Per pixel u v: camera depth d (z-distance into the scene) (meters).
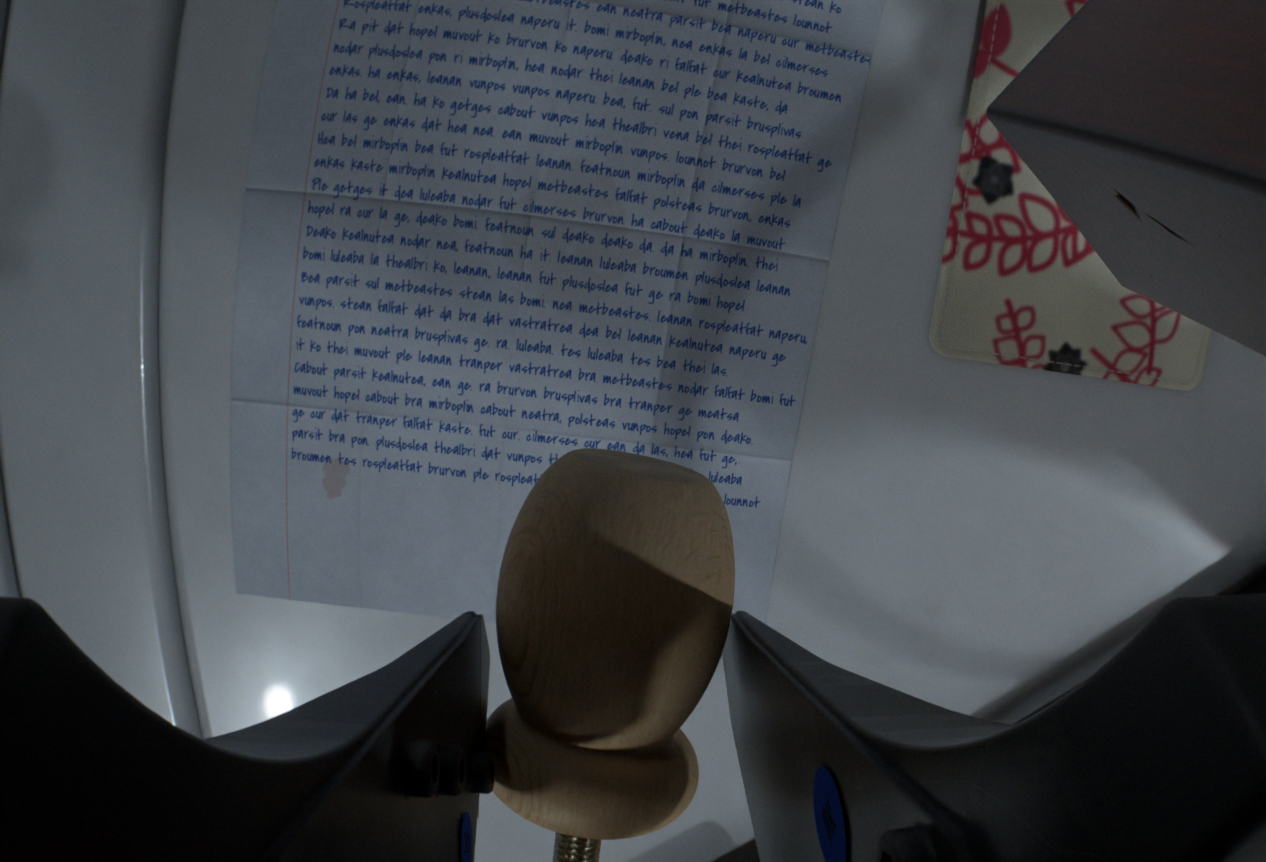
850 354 0.328
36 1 0.183
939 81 0.304
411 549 0.299
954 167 0.317
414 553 0.299
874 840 0.076
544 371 0.295
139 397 0.245
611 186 0.282
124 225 0.224
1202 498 0.399
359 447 0.281
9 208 0.203
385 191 0.258
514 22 0.254
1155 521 0.394
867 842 0.078
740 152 0.292
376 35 0.239
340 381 0.272
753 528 0.338
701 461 0.323
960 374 0.344
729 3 0.273
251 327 0.255
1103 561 0.392
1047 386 0.357
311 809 0.053
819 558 0.350
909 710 0.089
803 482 0.338
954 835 0.060
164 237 0.235
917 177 0.314
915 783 0.069
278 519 0.278
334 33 0.234
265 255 0.250
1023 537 0.375
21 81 0.191
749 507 0.334
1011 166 0.321
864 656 0.370
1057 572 0.386
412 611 0.305
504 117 0.263
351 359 0.271
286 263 0.253
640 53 0.270
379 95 0.247
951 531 0.364
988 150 0.316
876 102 0.300
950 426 0.349
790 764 0.103
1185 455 0.388
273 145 0.239
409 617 0.306
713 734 0.361
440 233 0.269
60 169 0.208
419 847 0.083
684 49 0.274
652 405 0.311
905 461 0.348
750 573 0.343
